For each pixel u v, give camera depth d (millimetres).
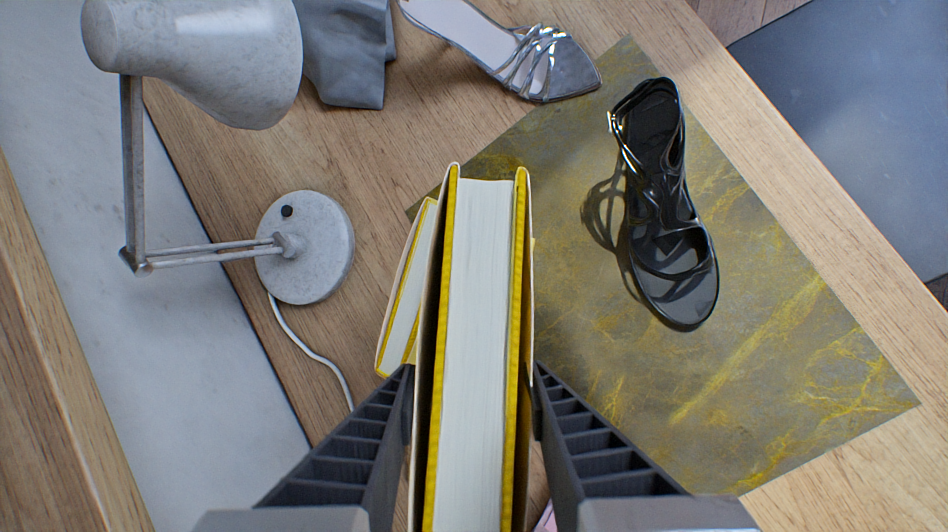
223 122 498
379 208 722
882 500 519
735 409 564
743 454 560
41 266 336
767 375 556
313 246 730
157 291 705
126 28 393
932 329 512
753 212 568
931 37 763
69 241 643
